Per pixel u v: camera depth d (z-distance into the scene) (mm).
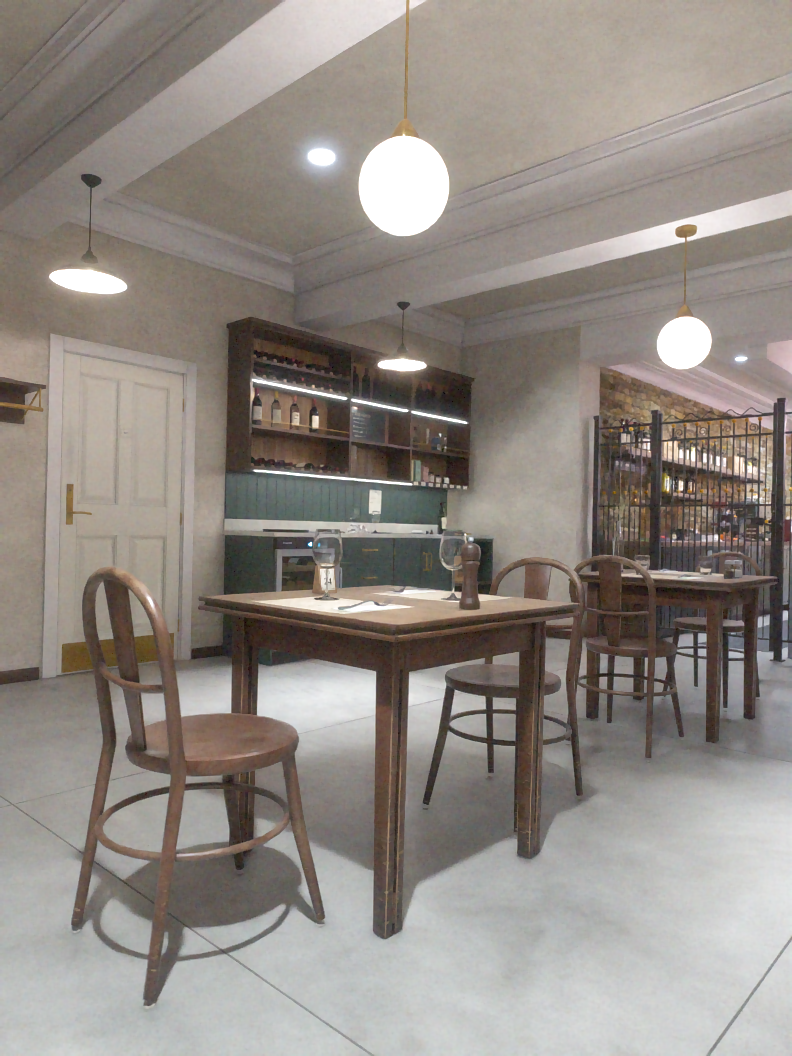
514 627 2087
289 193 4619
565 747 3291
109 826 2329
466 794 2678
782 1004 1512
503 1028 1421
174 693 1488
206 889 1939
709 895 1964
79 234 4640
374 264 5300
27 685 4308
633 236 4036
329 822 2397
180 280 5167
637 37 3101
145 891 1922
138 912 1817
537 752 2177
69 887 1934
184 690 4264
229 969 1592
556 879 2036
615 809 2563
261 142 4012
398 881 1743
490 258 4626
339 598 2178
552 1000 1509
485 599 2247
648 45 3150
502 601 2197
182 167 4312
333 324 5905
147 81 2967
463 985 1553
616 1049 1370
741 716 3925
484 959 1649
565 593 6691
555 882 2019
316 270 5686
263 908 1849
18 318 4379
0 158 3978
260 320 5303
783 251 5358
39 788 2648
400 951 1673
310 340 5680
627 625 6759
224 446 5452
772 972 1622
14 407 4087
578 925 1800
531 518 6948
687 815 2522
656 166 3886
